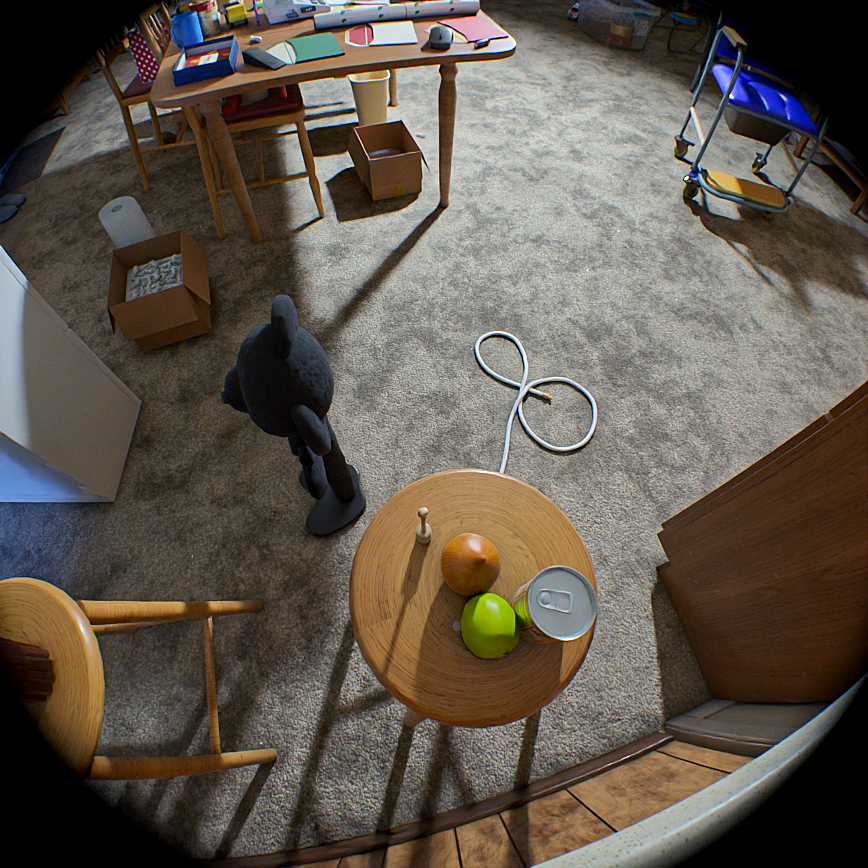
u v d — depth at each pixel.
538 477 1.275
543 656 0.505
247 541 1.175
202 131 1.395
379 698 0.999
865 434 0.529
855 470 0.554
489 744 0.952
